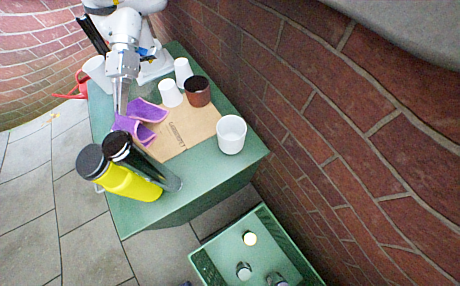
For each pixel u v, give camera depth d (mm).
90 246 808
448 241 169
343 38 176
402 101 149
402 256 230
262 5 258
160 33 1186
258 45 331
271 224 737
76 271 739
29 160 1066
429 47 103
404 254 225
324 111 270
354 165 260
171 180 350
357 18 134
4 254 782
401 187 189
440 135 132
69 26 970
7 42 883
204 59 652
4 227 844
